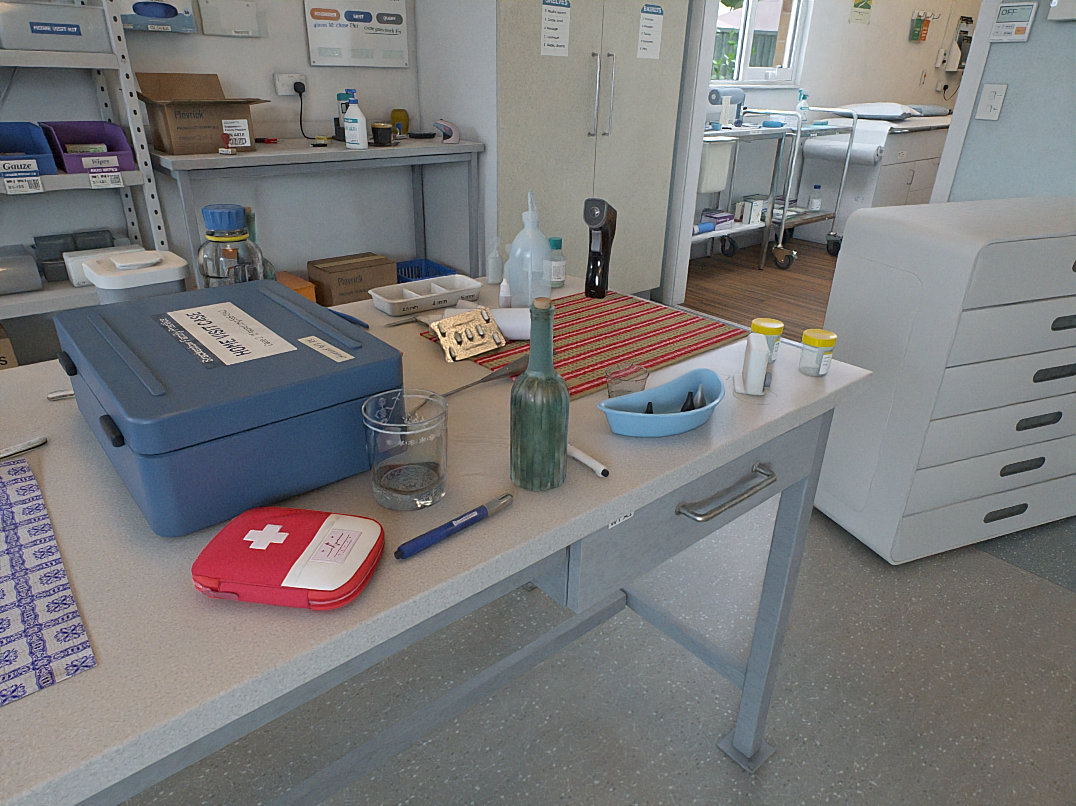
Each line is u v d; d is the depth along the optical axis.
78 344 0.737
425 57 3.105
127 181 2.245
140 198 2.648
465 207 3.167
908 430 1.747
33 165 2.100
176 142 2.306
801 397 0.956
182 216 2.759
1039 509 2.041
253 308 0.856
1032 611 1.764
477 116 2.937
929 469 1.774
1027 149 2.539
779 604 1.204
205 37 2.612
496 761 1.349
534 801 1.279
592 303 1.305
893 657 1.613
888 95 5.920
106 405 0.662
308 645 0.532
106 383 0.652
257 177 2.889
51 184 2.124
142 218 2.674
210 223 0.939
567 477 0.756
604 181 3.323
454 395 0.937
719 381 0.911
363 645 0.562
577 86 3.033
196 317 0.820
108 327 0.777
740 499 0.890
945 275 1.598
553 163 3.089
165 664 0.514
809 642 1.648
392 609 0.570
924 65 6.138
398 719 1.430
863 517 1.923
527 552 0.658
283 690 0.525
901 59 5.858
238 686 0.498
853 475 1.929
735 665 1.341
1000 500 1.949
